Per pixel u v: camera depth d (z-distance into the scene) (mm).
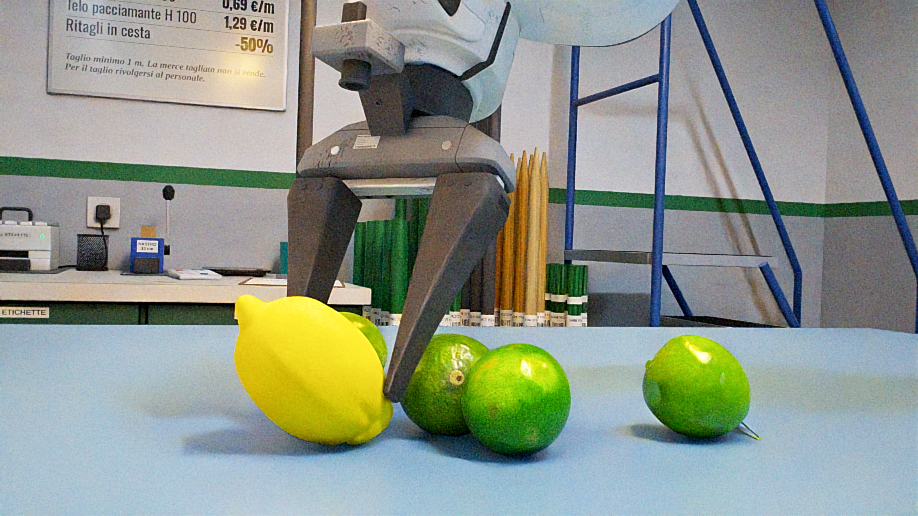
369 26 452
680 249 3117
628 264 3055
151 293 1844
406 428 499
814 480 414
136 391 587
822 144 3294
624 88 2481
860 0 3162
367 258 2462
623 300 3052
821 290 3308
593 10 530
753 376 765
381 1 491
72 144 2499
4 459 401
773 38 3216
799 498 382
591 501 366
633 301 3064
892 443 504
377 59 464
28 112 2462
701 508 362
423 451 445
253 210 2658
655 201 2304
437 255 462
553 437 433
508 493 374
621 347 961
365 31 452
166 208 2581
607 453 454
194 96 2584
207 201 2616
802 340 1116
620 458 444
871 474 429
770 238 3233
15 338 855
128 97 2529
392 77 485
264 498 355
